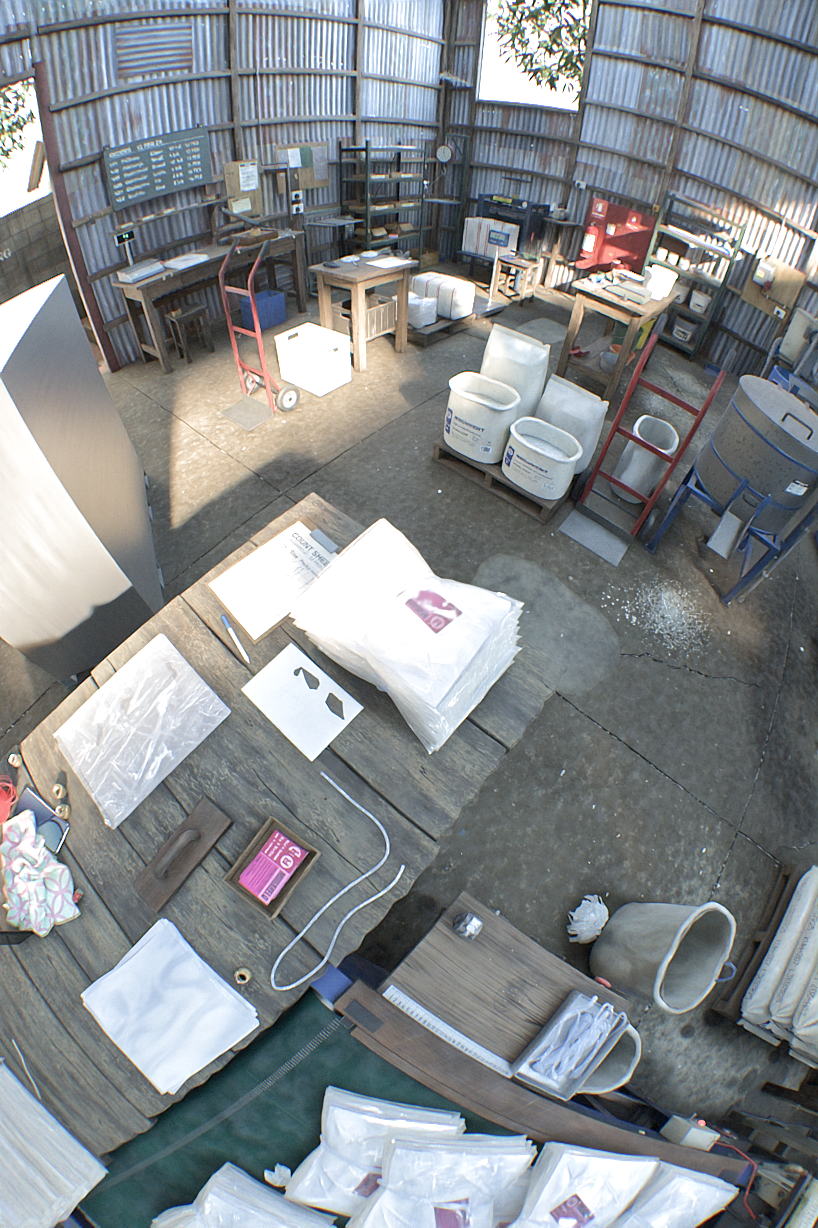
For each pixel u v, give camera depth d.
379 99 2.955
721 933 0.856
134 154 1.899
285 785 0.765
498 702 0.875
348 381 3.026
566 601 2.014
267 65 1.931
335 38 1.970
